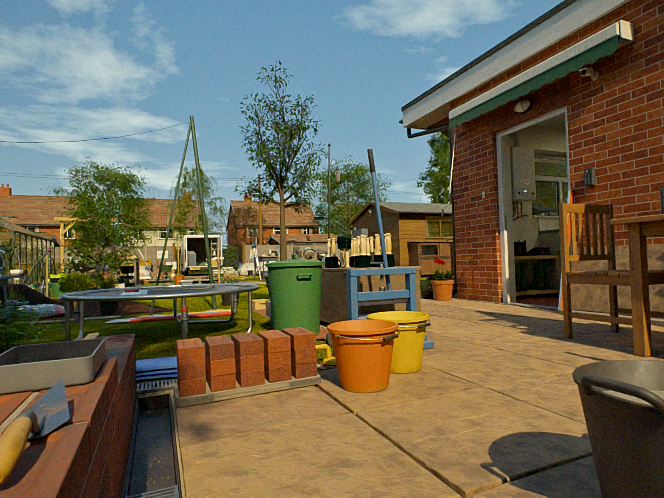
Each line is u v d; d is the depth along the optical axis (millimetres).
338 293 3272
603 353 2308
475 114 5033
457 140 5642
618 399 762
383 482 1048
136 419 1592
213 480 1099
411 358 2014
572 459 1142
